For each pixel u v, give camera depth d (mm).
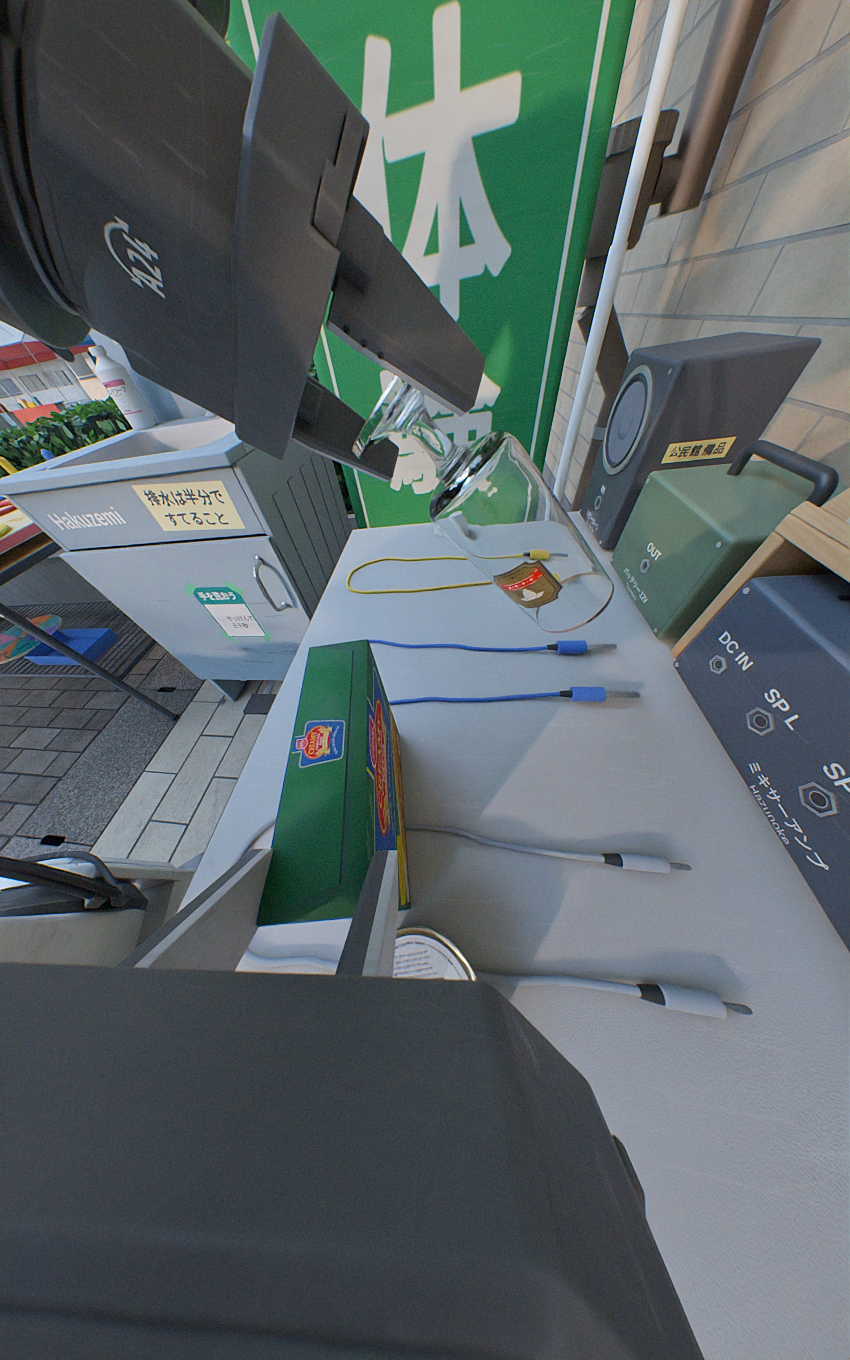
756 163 422
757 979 155
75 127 64
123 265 85
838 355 331
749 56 406
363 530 560
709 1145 128
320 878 101
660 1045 146
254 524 597
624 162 457
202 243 77
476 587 401
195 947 71
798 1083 134
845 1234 113
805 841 171
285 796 121
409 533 528
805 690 171
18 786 1107
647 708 258
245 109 74
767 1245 113
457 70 335
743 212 441
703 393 282
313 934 190
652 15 644
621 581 370
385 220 415
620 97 768
